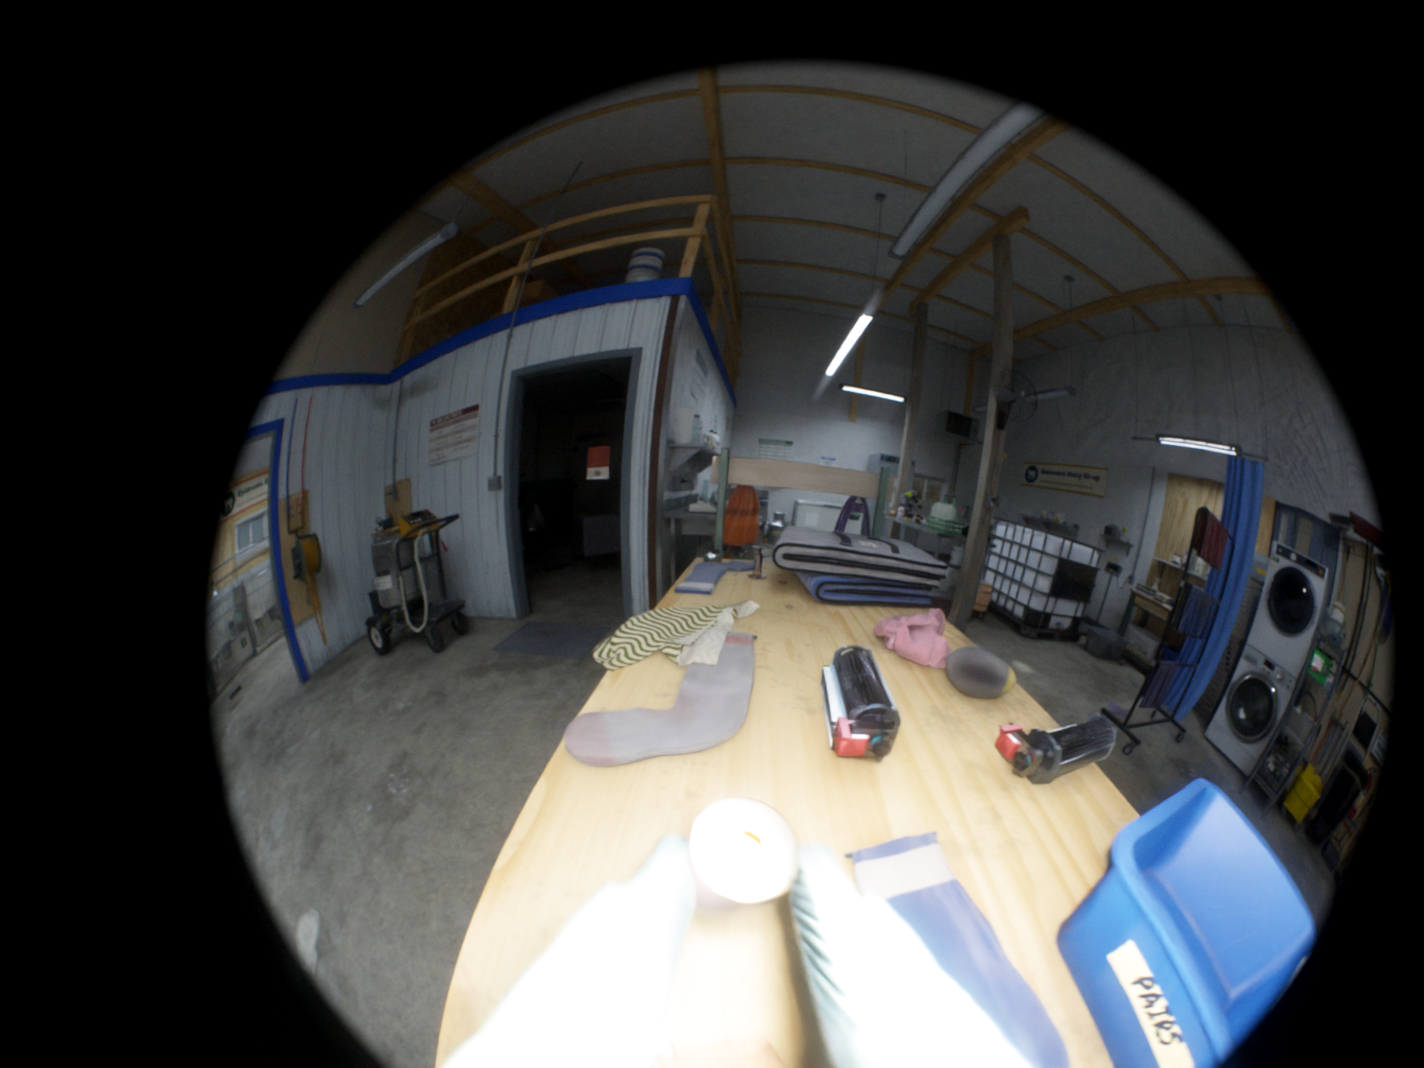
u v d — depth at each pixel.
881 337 5.297
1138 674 2.975
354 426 0.986
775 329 5.106
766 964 0.171
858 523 6.368
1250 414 1.008
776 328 5.099
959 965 0.160
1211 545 1.208
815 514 6.233
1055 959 0.154
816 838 0.273
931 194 0.688
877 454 5.923
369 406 1.069
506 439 1.890
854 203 1.783
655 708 0.406
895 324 5.037
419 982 0.267
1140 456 2.994
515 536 2.293
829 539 0.894
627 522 2.351
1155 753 1.686
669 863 0.079
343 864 0.373
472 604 2.437
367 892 0.380
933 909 0.201
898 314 4.593
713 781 0.318
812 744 0.384
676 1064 0.095
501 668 1.868
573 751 0.304
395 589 1.565
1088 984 0.115
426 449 1.720
